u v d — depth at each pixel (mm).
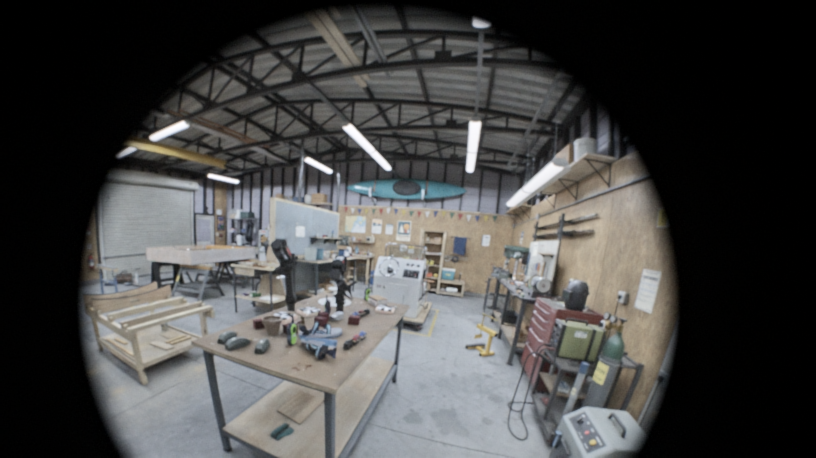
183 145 5435
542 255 3322
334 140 6576
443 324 4419
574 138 2734
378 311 2004
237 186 9068
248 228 8450
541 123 3165
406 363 2885
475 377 2653
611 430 1007
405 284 4003
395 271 4071
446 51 2023
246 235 8475
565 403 1960
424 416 1983
